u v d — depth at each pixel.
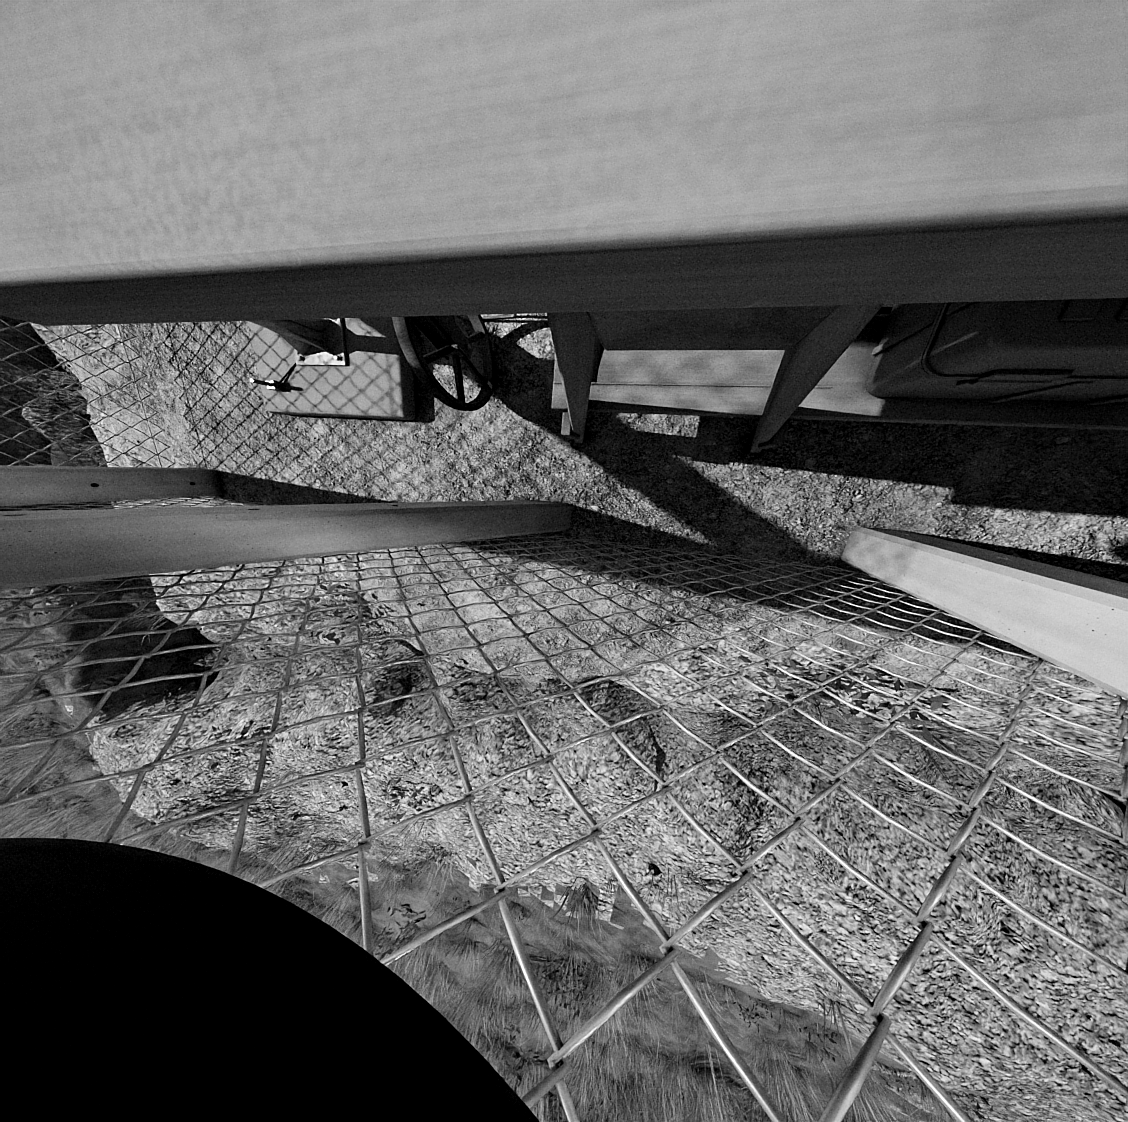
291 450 1.022
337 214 0.063
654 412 0.491
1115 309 0.241
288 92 0.058
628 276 0.065
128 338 0.962
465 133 0.055
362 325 0.796
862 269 0.058
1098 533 0.656
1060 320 0.248
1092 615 0.336
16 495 0.772
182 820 0.159
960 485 0.681
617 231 0.055
